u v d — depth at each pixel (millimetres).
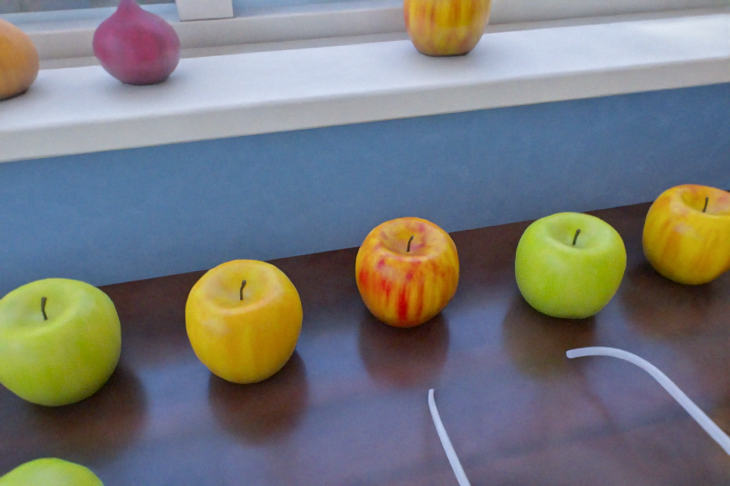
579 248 358
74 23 457
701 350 360
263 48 469
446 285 346
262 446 306
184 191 509
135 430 314
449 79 410
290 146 508
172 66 397
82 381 308
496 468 295
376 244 353
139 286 412
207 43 474
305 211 554
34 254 510
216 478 291
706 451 302
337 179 541
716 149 640
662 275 419
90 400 331
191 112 371
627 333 372
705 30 504
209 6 457
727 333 372
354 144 522
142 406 327
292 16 478
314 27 488
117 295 405
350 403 328
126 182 490
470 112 532
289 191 536
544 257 351
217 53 459
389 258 340
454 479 290
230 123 381
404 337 370
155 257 544
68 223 500
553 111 554
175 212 519
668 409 324
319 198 549
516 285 412
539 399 330
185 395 334
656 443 306
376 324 380
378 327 378
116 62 376
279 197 537
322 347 364
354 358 356
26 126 352
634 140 602
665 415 321
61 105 375
